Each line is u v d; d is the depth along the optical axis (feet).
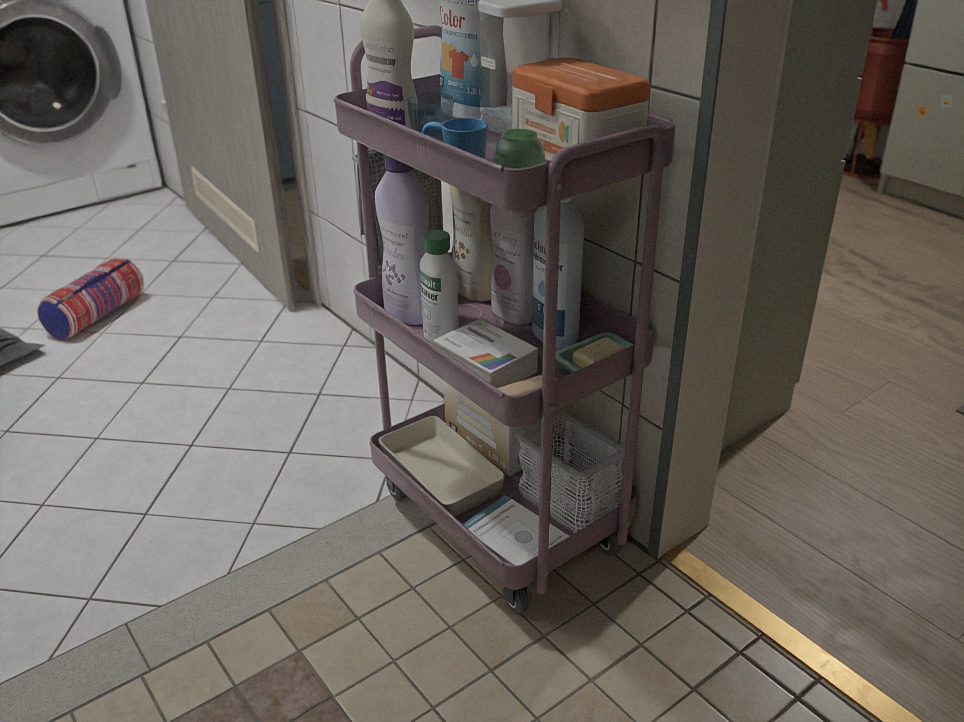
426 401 6.093
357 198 6.173
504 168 3.109
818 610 4.425
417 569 4.724
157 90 8.957
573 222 3.901
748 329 5.138
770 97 3.643
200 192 8.499
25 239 8.632
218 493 5.283
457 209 4.481
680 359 4.071
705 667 4.142
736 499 5.166
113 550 4.872
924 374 6.287
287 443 5.702
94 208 9.305
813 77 4.483
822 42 4.404
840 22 4.430
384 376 4.920
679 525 4.752
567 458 4.879
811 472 5.366
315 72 6.033
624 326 4.222
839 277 7.636
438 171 3.456
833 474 5.345
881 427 5.748
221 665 4.197
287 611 4.480
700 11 3.338
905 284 7.507
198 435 5.797
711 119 3.461
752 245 4.032
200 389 6.263
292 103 6.408
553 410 3.709
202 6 6.707
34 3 8.034
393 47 3.729
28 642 4.315
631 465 4.276
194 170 8.393
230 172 7.423
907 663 4.129
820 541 4.851
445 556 4.805
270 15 8.538
